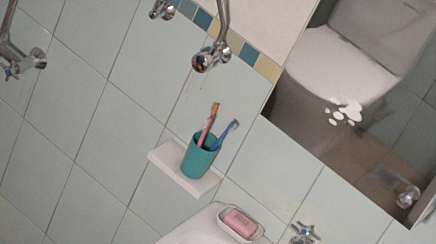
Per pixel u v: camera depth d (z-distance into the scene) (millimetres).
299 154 2478
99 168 2863
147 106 2689
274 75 2440
